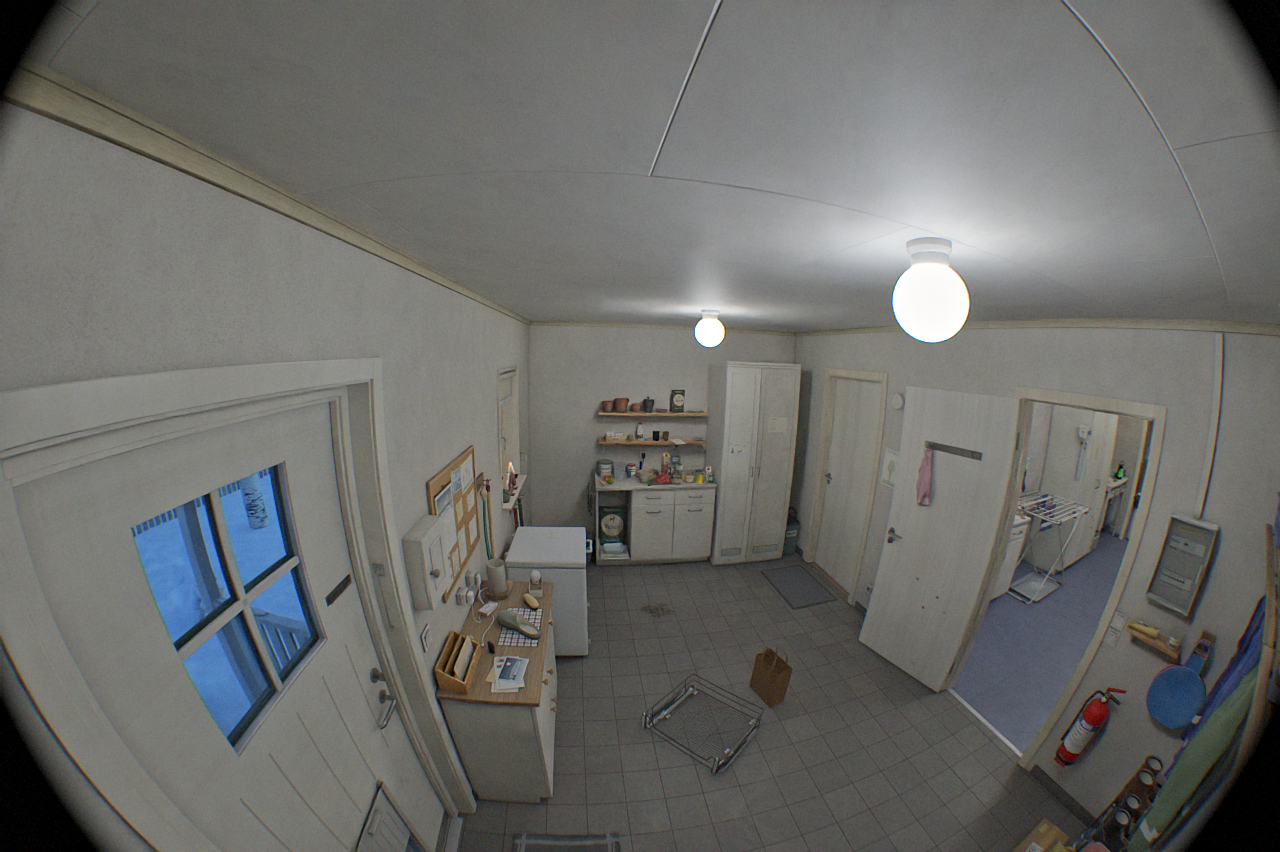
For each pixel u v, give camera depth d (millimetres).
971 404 1914
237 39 160
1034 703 1393
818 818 1180
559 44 310
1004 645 2069
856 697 2003
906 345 2663
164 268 289
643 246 1146
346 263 812
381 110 377
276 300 570
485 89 377
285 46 205
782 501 3987
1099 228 430
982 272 962
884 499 2862
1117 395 1038
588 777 1538
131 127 149
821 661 2423
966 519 1901
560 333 4087
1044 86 207
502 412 3426
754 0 238
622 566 3955
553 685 1964
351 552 967
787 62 320
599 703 2113
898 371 2761
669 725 1942
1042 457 3133
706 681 2328
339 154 459
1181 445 666
